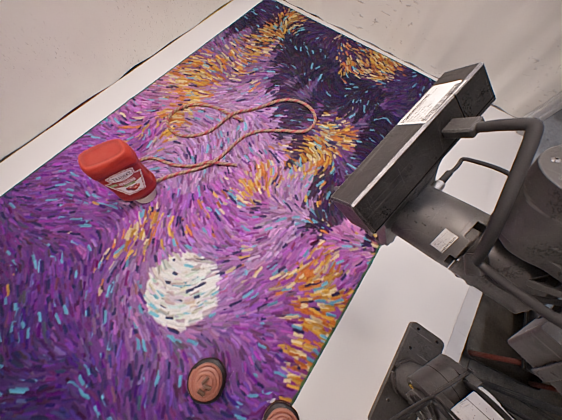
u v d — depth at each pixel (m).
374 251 0.535
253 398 0.422
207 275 0.495
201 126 0.635
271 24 0.808
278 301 0.485
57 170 0.563
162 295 0.475
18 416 0.395
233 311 0.473
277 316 0.474
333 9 0.790
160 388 0.420
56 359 0.427
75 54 0.566
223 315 0.469
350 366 0.450
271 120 0.656
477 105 0.154
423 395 0.333
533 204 0.133
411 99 0.716
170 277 0.490
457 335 0.484
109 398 0.411
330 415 0.421
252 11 0.828
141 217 0.533
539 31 0.565
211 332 0.453
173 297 0.475
